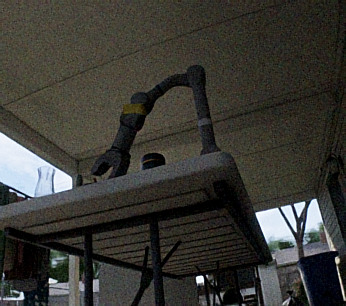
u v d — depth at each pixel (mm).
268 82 3097
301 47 2692
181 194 761
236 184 749
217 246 1363
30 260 2324
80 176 1263
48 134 3504
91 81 2831
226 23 2392
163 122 3546
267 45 2646
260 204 6448
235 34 2511
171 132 3748
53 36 2323
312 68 2955
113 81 2866
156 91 1110
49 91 2876
